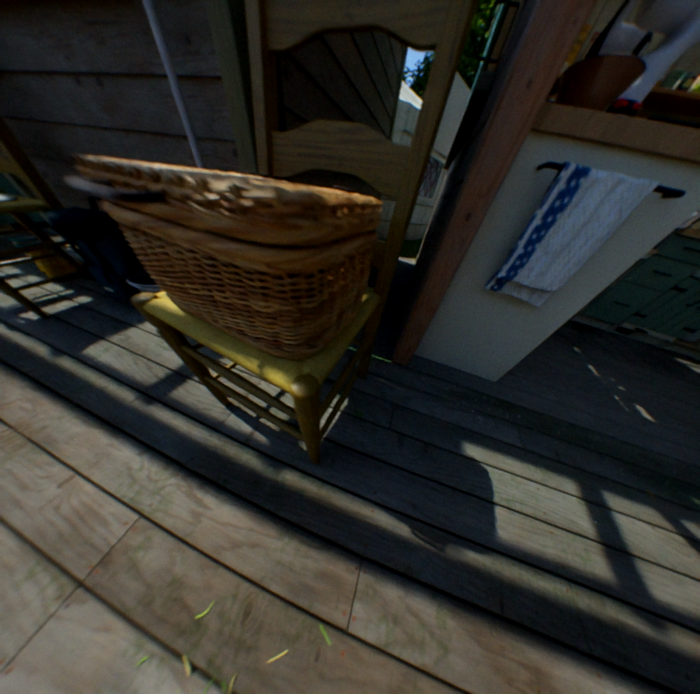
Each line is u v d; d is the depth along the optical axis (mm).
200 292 244
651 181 366
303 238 157
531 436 751
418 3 237
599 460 710
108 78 512
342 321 327
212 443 563
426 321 739
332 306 259
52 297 937
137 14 406
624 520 561
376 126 1323
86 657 284
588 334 1653
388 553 443
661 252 1295
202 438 568
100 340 778
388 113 1442
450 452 658
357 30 281
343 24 278
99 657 286
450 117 2396
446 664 334
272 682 297
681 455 784
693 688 341
